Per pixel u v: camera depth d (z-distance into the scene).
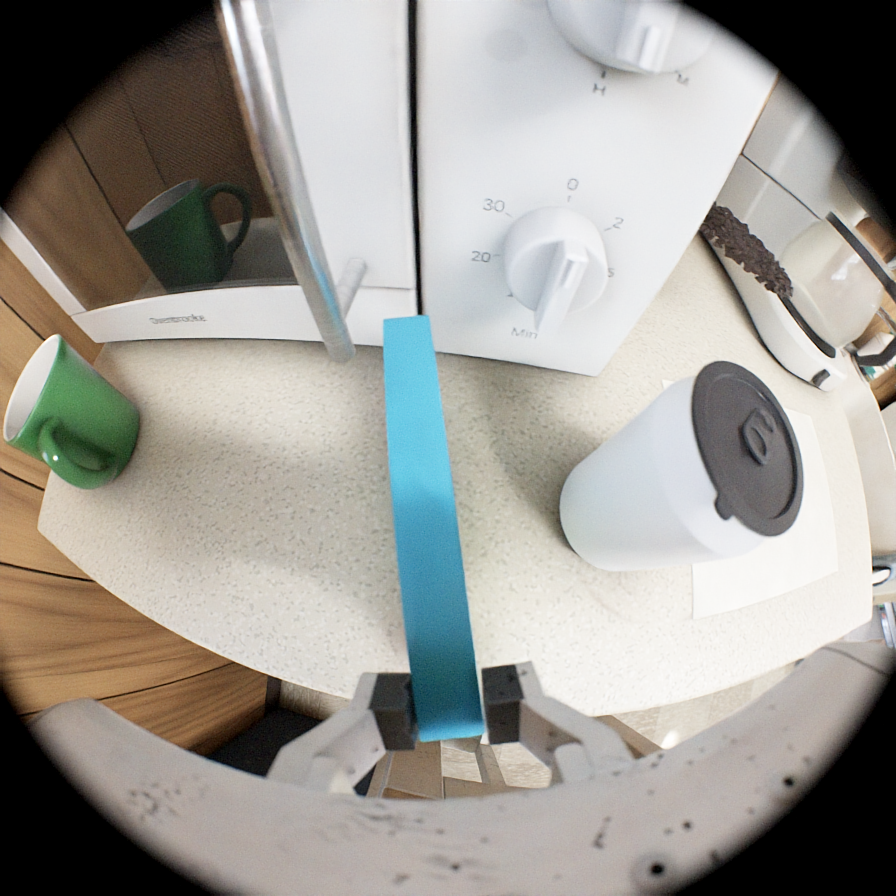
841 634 0.120
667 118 0.051
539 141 0.074
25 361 0.144
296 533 0.164
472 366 0.206
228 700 0.548
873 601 0.607
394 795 0.123
